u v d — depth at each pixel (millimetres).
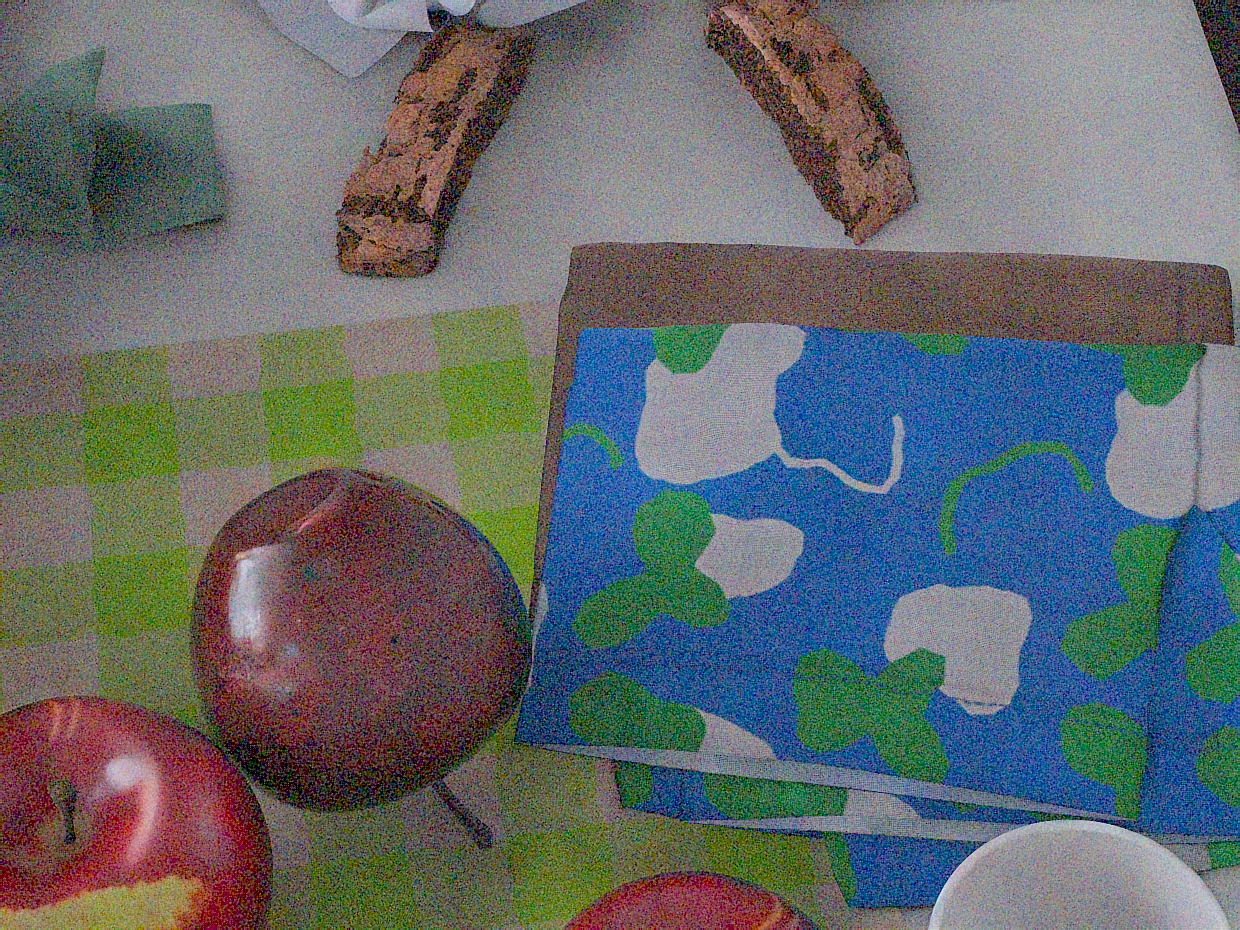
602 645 718
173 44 832
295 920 684
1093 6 846
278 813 699
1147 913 644
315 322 780
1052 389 745
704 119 820
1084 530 727
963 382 743
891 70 831
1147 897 641
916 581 718
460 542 663
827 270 773
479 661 655
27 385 766
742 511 728
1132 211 805
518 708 716
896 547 723
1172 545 724
